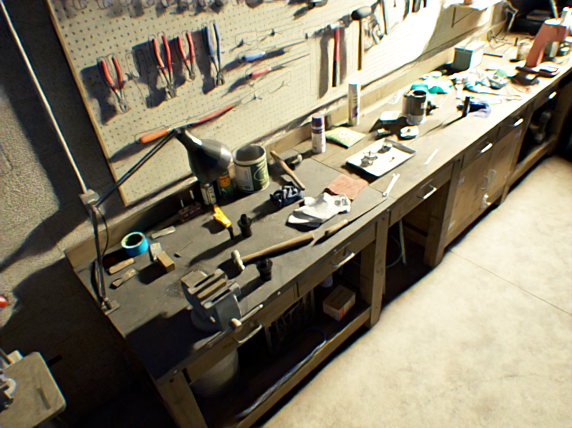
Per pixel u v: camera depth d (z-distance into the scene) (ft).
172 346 4.606
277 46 6.464
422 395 6.974
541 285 8.476
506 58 9.927
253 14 5.936
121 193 5.721
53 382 4.376
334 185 6.515
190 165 5.024
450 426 6.556
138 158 5.686
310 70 7.150
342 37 7.332
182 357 4.491
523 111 8.693
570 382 6.910
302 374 6.921
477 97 8.391
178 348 4.580
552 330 7.679
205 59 5.732
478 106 8.050
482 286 8.586
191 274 4.946
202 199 6.614
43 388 4.330
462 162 7.641
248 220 5.790
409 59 8.979
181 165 6.206
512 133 8.817
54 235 5.428
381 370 7.378
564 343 7.458
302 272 5.315
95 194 5.402
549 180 11.038
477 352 7.480
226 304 4.348
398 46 8.525
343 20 7.173
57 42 4.525
